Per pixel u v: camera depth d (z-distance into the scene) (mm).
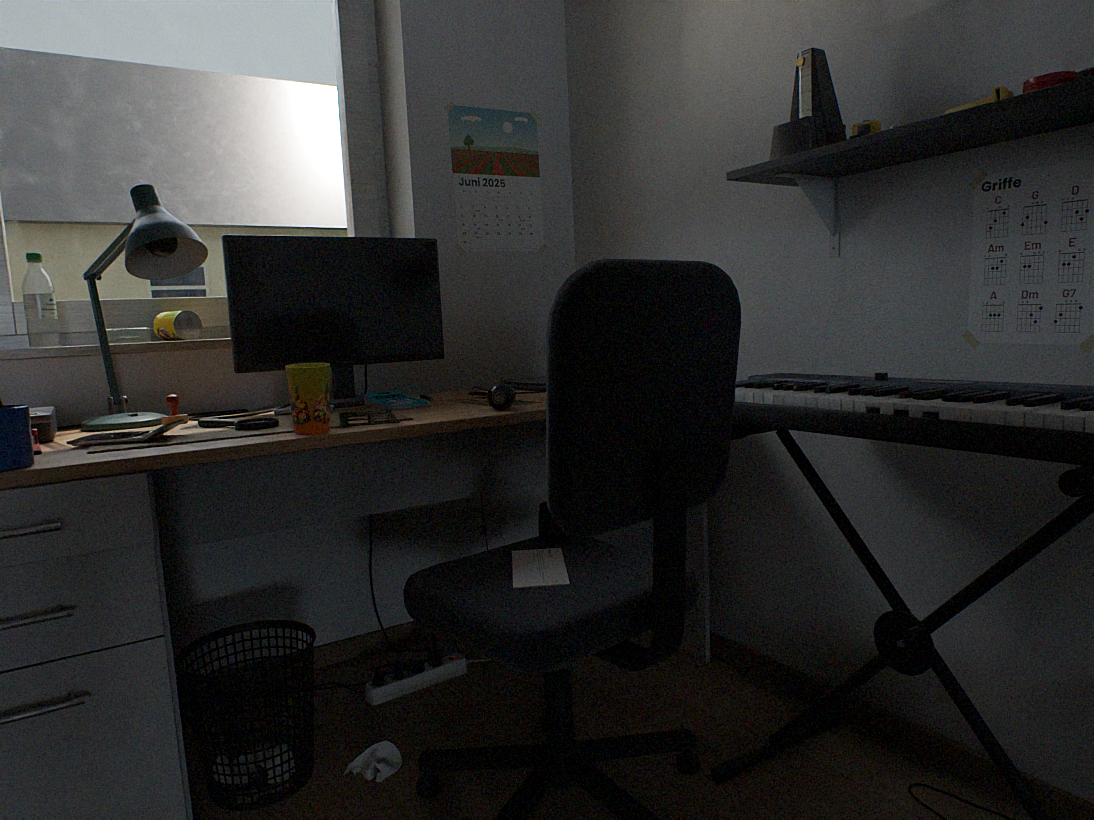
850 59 1516
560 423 1007
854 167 1462
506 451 2215
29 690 1169
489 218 2254
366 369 2035
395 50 2115
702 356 1159
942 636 1479
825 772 1495
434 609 1280
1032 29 1227
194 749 1684
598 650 1187
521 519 2402
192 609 1899
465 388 2259
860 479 1603
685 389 1146
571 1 2298
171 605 1872
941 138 1238
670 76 1965
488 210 2250
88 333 1898
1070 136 1197
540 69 2306
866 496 1595
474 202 2223
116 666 1232
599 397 1028
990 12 1279
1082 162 1186
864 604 1627
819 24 1568
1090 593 1243
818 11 1567
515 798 1302
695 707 1771
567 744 1388
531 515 2421
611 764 1558
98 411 1753
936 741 1496
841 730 1642
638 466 1105
